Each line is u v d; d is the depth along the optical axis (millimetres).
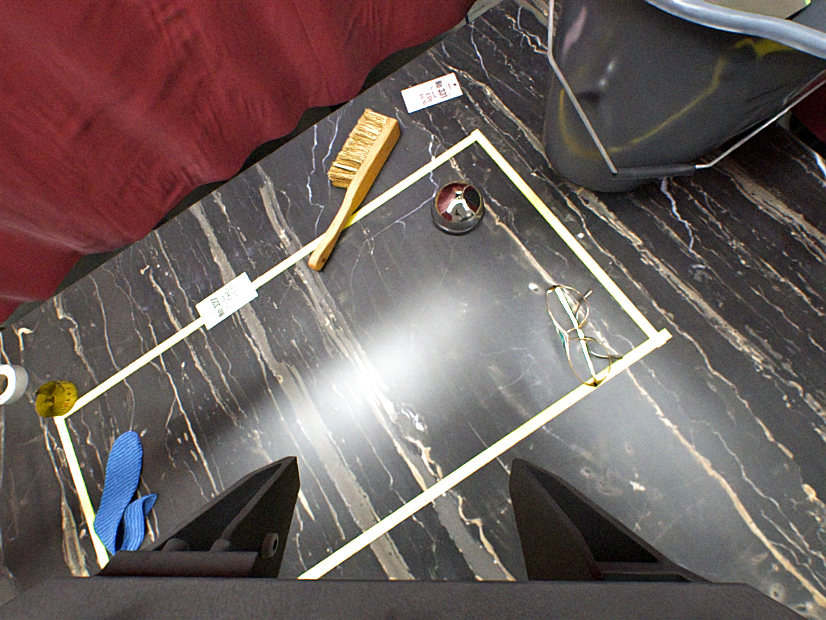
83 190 449
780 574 350
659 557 74
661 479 383
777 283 414
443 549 396
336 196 525
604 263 447
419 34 554
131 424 484
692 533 368
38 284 530
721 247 432
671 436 392
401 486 418
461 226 459
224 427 464
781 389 388
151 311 522
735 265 425
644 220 453
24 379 518
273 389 468
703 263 431
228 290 511
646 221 452
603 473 392
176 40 387
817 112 436
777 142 453
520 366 431
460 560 391
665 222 449
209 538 87
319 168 541
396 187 514
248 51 433
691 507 374
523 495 99
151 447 472
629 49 261
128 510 440
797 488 365
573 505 92
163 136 452
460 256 476
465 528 398
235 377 479
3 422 512
